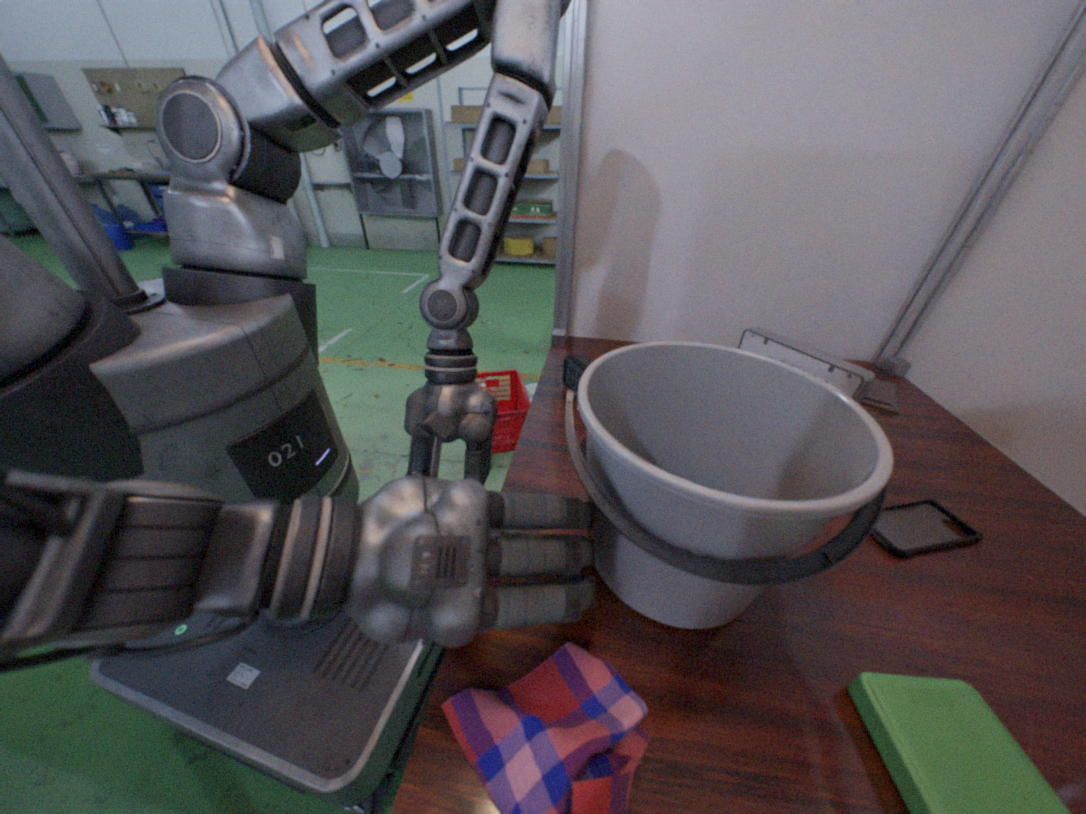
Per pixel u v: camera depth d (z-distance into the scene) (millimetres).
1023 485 615
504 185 493
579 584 322
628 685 374
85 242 434
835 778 320
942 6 636
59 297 357
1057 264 631
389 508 285
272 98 473
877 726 335
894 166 760
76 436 372
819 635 416
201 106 465
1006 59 656
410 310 3203
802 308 940
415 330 2847
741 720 352
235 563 227
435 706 357
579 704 356
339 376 2251
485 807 303
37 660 181
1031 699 370
